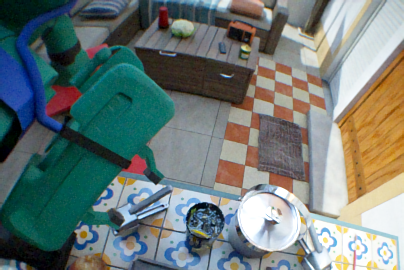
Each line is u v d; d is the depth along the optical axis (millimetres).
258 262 598
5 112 97
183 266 558
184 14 1807
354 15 1586
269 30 1948
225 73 1529
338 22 1915
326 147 1803
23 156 1339
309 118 1899
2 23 96
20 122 106
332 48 2046
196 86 1685
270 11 1973
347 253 661
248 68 1450
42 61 116
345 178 1737
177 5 1721
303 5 2390
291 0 2359
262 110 1881
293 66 2244
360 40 1648
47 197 169
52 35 439
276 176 1680
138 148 197
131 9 1609
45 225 177
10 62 91
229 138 1708
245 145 1715
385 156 1288
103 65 149
